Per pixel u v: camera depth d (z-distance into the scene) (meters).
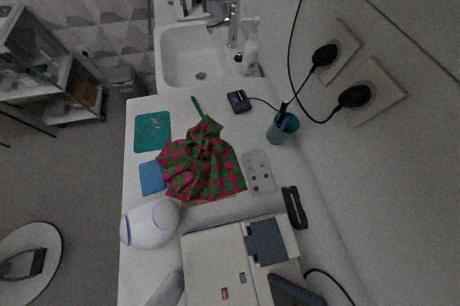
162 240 0.284
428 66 0.171
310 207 0.382
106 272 1.043
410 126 0.196
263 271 0.293
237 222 0.330
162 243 0.290
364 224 0.288
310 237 0.356
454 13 0.148
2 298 0.975
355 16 0.233
